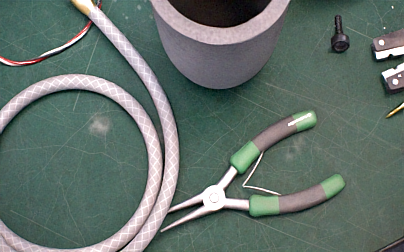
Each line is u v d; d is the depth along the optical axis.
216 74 0.660
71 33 0.743
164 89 0.726
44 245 0.685
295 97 0.722
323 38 0.739
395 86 0.712
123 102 0.711
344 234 0.685
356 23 0.743
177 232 0.687
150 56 0.735
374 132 0.712
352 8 0.747
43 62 0.735
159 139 0.712
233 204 0.685
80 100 0.724
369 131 0.712
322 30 0.741
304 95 0.723
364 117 0.716
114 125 0.716
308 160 0.705
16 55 0.737
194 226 0.689
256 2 0.712
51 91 0.719
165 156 0.697
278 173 0.702
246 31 0.597
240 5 0.728
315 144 0.709
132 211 0.693
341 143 0.709
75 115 0.719
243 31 0.597
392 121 0.714
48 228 0.689
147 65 0.722
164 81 0.728
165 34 0.633
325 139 0.710
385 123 0.714
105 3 0.752
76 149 0.710
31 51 0.738
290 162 0.704
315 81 0.726
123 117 0.718
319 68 0.730
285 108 0.719
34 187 0.700
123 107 0.721
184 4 0.720
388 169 0.701
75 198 0.697
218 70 0.650
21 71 0.732
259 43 0.619
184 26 0.599
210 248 0.683
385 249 0.681
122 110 0.720
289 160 0.705
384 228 0.686
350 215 0.690
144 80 0.718
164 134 0.702
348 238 0.684
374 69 0.729
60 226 0.690
